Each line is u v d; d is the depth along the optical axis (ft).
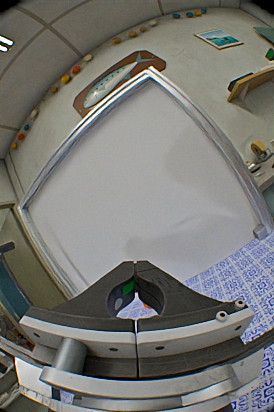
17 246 4.857
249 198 1.287
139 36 2.459
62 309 0.172
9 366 1.057
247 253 1.259
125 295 0.268
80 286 2.160
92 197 1.815
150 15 1.840
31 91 3.203
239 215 1.383
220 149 1.288
